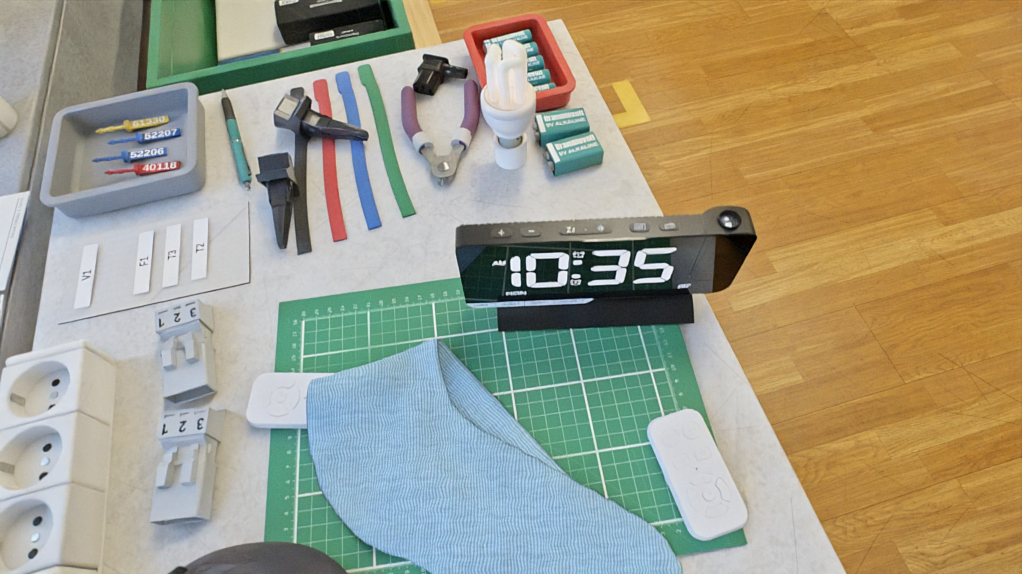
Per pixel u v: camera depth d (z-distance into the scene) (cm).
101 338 45.2
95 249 49.1
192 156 50.5
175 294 46.8
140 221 50.9
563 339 43.5
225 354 44.1
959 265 131.0
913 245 134.2
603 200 50.1
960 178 143.4
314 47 66.5
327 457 39.0
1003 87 158.6
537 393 41.4
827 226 137.7
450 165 51.4
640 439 39.5
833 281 130.2
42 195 48.9
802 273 131.5
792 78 163.3
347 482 38.4
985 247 133.2
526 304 43.5
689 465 37.6
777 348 122.6
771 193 143.2
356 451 39.0
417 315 44.9
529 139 54.0
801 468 110.1
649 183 146.1
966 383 117.2
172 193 51.4
